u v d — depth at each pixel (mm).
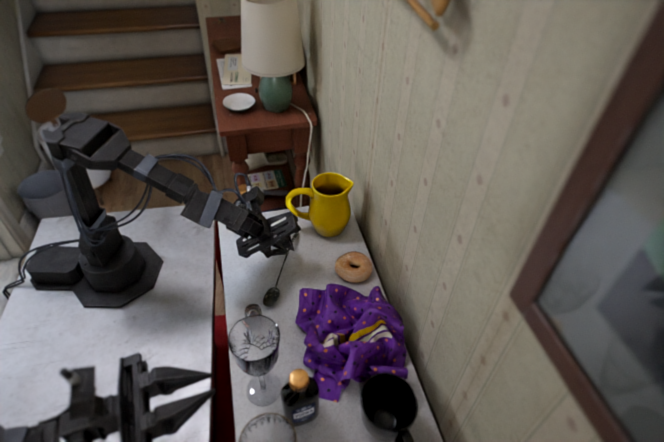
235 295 1000
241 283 1024
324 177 1088
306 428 803
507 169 505
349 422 811
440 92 636
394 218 918
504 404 594
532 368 518
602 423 386
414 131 748
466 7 540
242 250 998
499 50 488
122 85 2506
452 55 588
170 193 858
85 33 2519
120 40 2610
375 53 882
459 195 626
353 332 889
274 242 968
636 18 327
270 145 1578
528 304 463
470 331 657
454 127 611
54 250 1132
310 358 874
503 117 498
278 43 1322
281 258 1078
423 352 870
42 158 2419
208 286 1127
